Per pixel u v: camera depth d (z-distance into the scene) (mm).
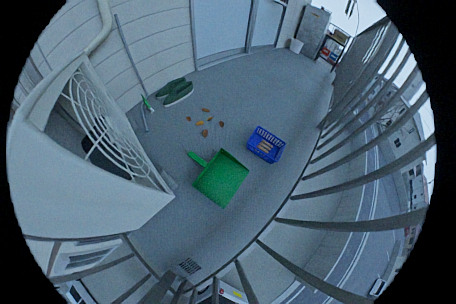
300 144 673
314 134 716
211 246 438
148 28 399
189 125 695
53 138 128
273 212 509
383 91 104
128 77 570
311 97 910
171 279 303
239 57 1138
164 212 491
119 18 214
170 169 581
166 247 418
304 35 1289
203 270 380
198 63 964
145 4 238
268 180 576
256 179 577
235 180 570
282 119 748
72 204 79
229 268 308
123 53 418
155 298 153
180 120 709
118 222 224
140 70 603
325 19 683
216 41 876
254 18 758
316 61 1593
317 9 614
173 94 730
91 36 169
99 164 236
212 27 712
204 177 571
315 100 898
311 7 659
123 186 174
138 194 232
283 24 1054
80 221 100
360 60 307
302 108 820
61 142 169
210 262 401
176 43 629
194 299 194
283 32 1231
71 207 77
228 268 308
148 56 567
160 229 454
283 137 687
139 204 264
